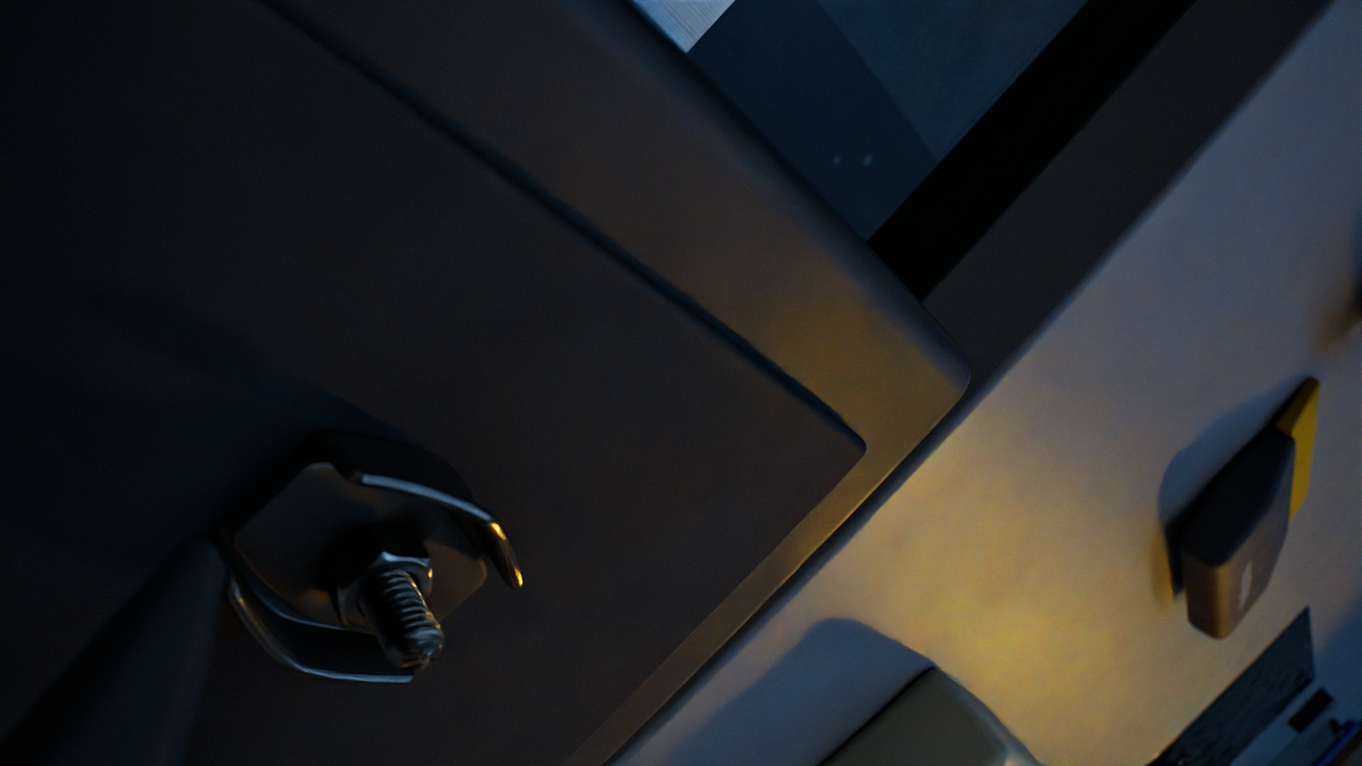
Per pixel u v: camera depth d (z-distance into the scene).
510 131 0.105
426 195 0.100
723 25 1.066
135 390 0.096
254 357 0.100
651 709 0.186
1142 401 0.403
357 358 0.107
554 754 0.171
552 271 0.113
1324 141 0.361
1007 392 0.344
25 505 0.096
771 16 1.089
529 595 0.143
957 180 0.398
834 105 1.206
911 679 0.447
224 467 0.106
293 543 0.112
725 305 0.135
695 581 0.161
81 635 0.109
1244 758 1.132
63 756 0.050
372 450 0.110
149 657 0.061
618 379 0.127
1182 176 0.325
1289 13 0.319
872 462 0.174
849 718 0.438
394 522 0.117
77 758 0.051
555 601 0.147
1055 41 0.393
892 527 0.358
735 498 0.153
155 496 0.104
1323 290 0.440
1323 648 0.988
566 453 0.130
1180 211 0.335
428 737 0.151
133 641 0.061
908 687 0.447
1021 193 0.353
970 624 0.444
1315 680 1.086
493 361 0.116
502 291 0.111
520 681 0.154
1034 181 0.351
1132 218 0.328
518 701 0.157
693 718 0.368
